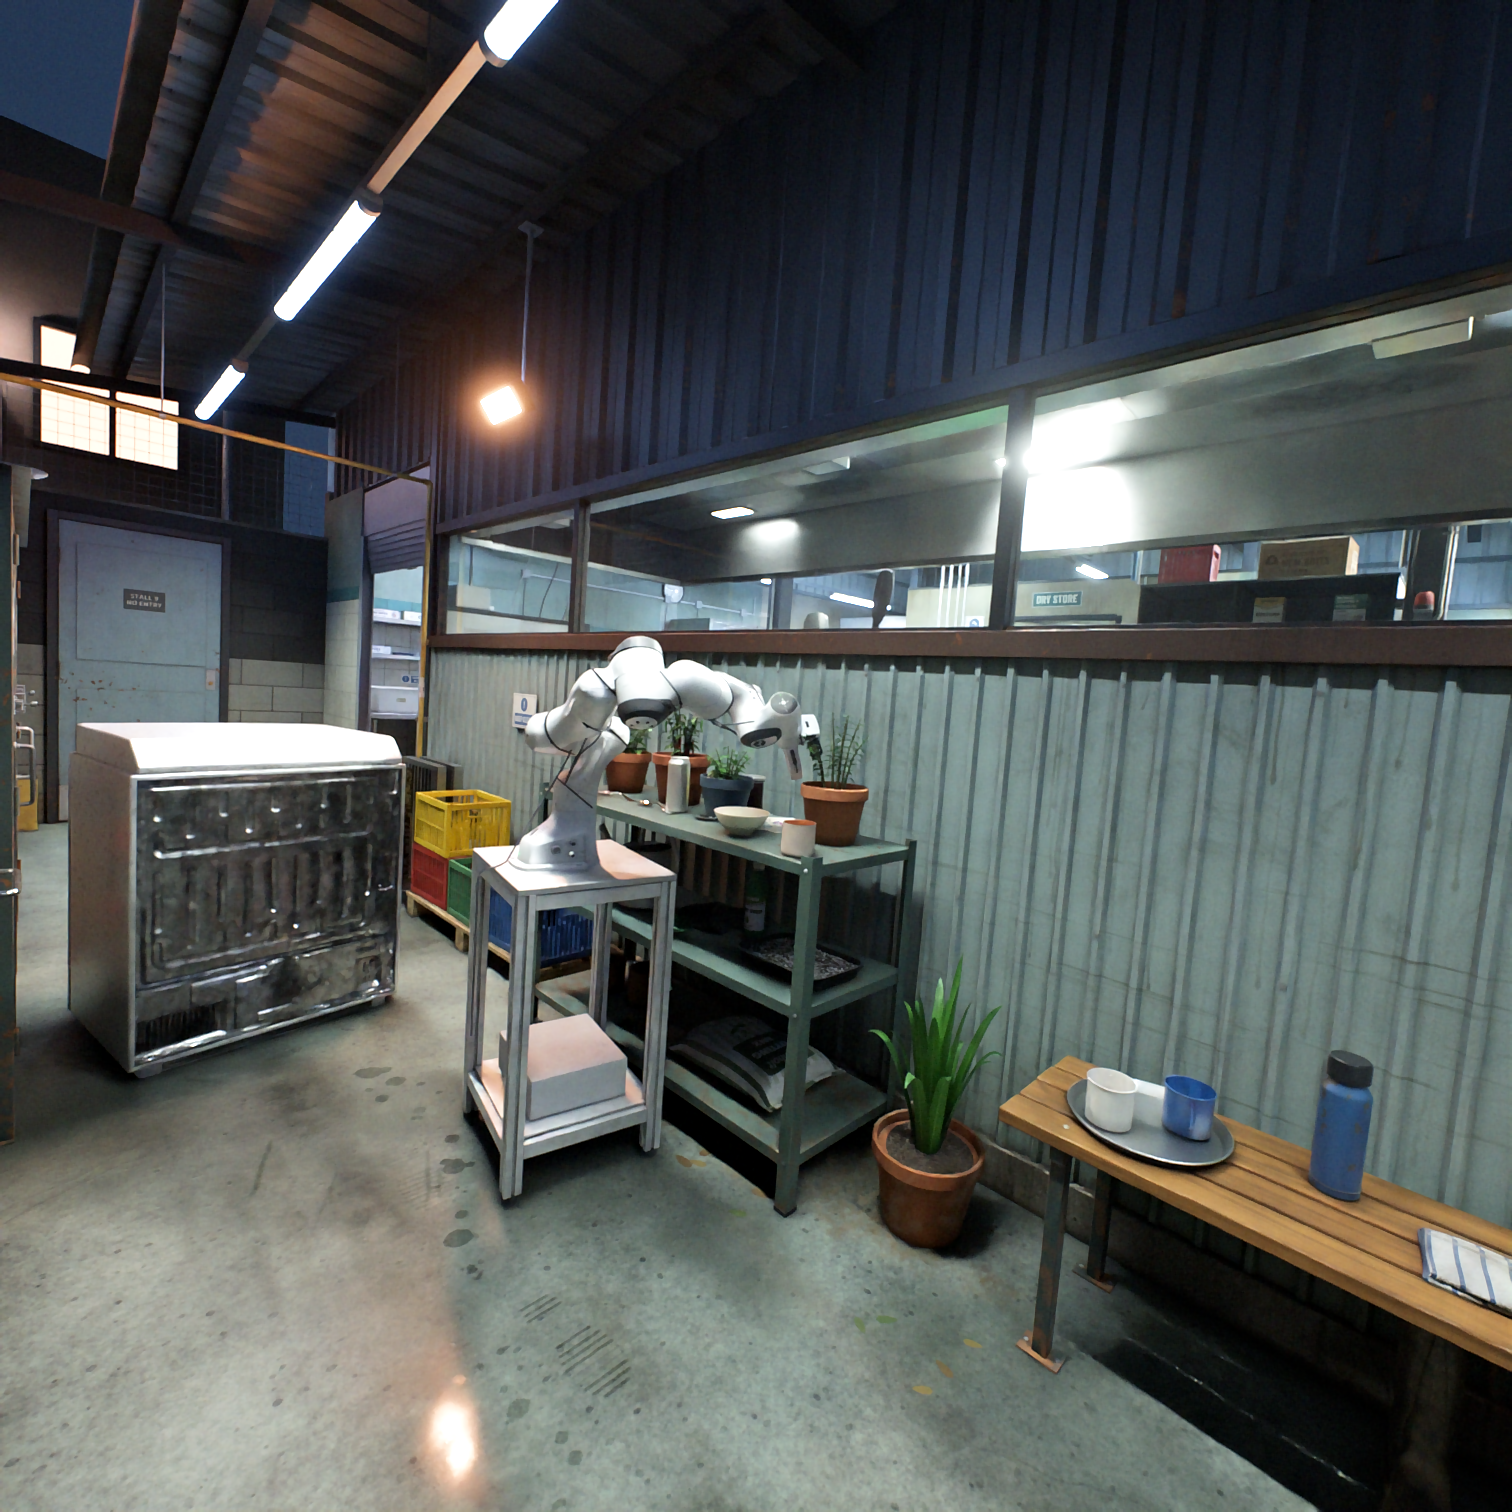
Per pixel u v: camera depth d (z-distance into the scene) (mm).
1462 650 1226
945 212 1940
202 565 5267
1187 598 4183
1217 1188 1205
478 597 4600
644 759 2507
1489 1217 1226
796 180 2345
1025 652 1760
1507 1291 999
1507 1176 1211
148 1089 2000
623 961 2539
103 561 4892
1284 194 1419
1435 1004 1273
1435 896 1272
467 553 6636
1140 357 1619
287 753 2269
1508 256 1209
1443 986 1265
